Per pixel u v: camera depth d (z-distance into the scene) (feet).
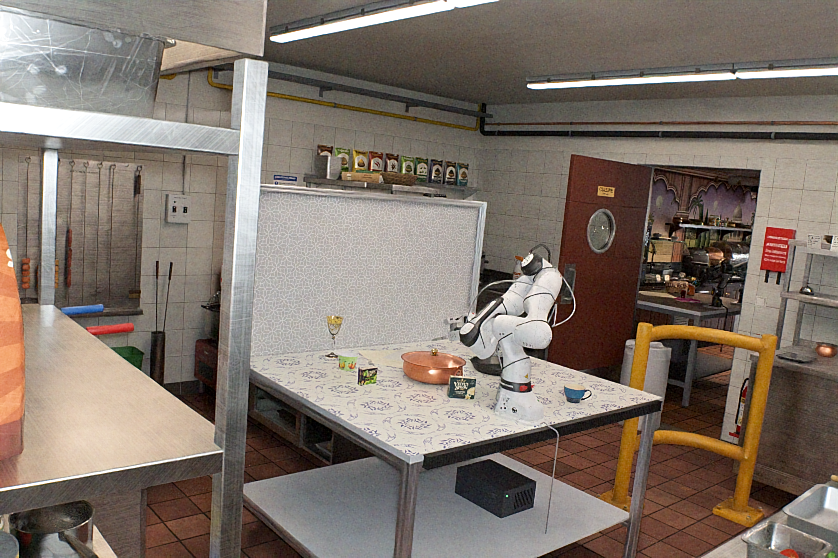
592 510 11.054
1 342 2.395
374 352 11.855
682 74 13.317
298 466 13.632
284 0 11.164
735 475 15.169
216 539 2.831
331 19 11.760
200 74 16.278
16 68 2.370
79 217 15.046
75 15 5.659
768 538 5.514
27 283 14.427
